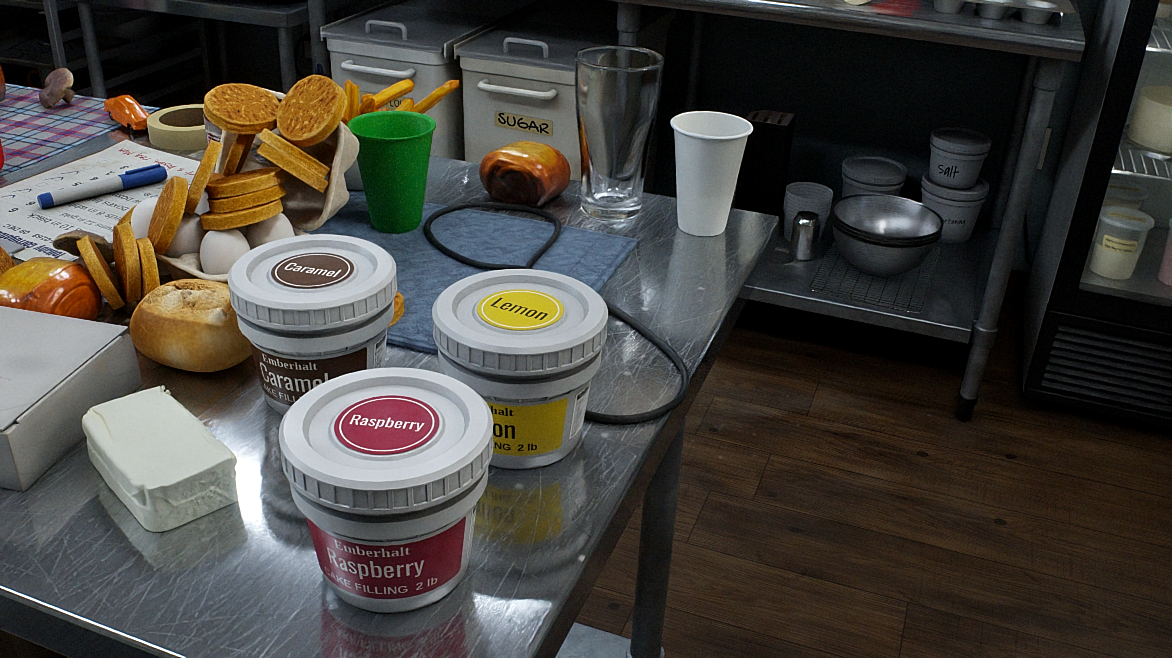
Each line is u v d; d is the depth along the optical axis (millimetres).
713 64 3005
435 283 952
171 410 709
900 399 2506
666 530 1275
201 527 658
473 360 670
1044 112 2062
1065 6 2036
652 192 3127
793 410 2447
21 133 1275
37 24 3441
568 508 689
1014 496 2190
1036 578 1970
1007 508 2154
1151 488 2229
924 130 2875
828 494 2175
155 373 812
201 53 3548
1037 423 2436
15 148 1229
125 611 592
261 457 724
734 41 2954
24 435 672
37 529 649
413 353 854
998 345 2755
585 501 697
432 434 579
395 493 539
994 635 1837
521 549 653
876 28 2058
